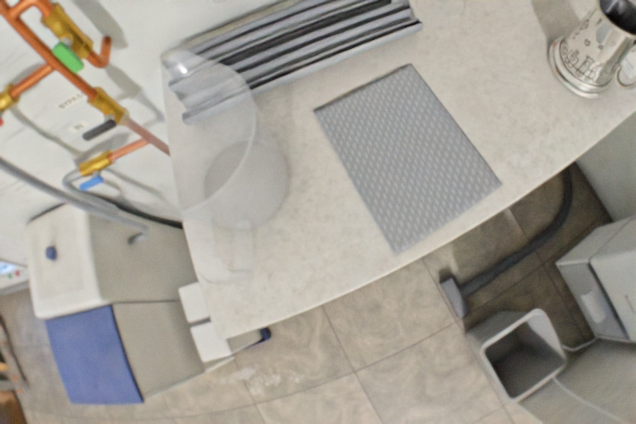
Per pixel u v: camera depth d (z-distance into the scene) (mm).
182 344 541
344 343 758
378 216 265
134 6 302
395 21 364
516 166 286
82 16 270
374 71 345
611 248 600
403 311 802
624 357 514
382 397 671
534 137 300
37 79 235
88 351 346
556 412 481
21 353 545
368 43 334
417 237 255
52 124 345
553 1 402
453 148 296
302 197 278
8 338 558
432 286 836
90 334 366
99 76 342
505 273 840
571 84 323
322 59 355
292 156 298
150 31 339
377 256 251
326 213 270
